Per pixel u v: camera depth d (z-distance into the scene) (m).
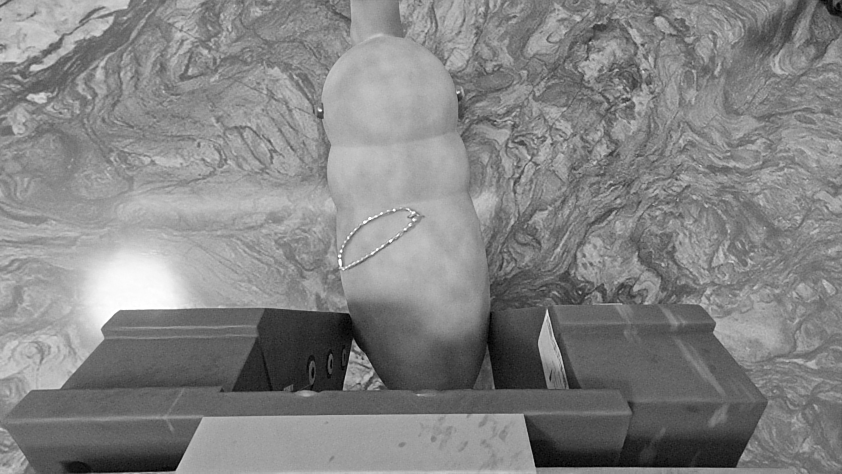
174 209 0.208
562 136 0.231
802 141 0.245
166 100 0.211
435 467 0.053
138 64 0.211
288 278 0.211
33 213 0.201
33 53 0.206
